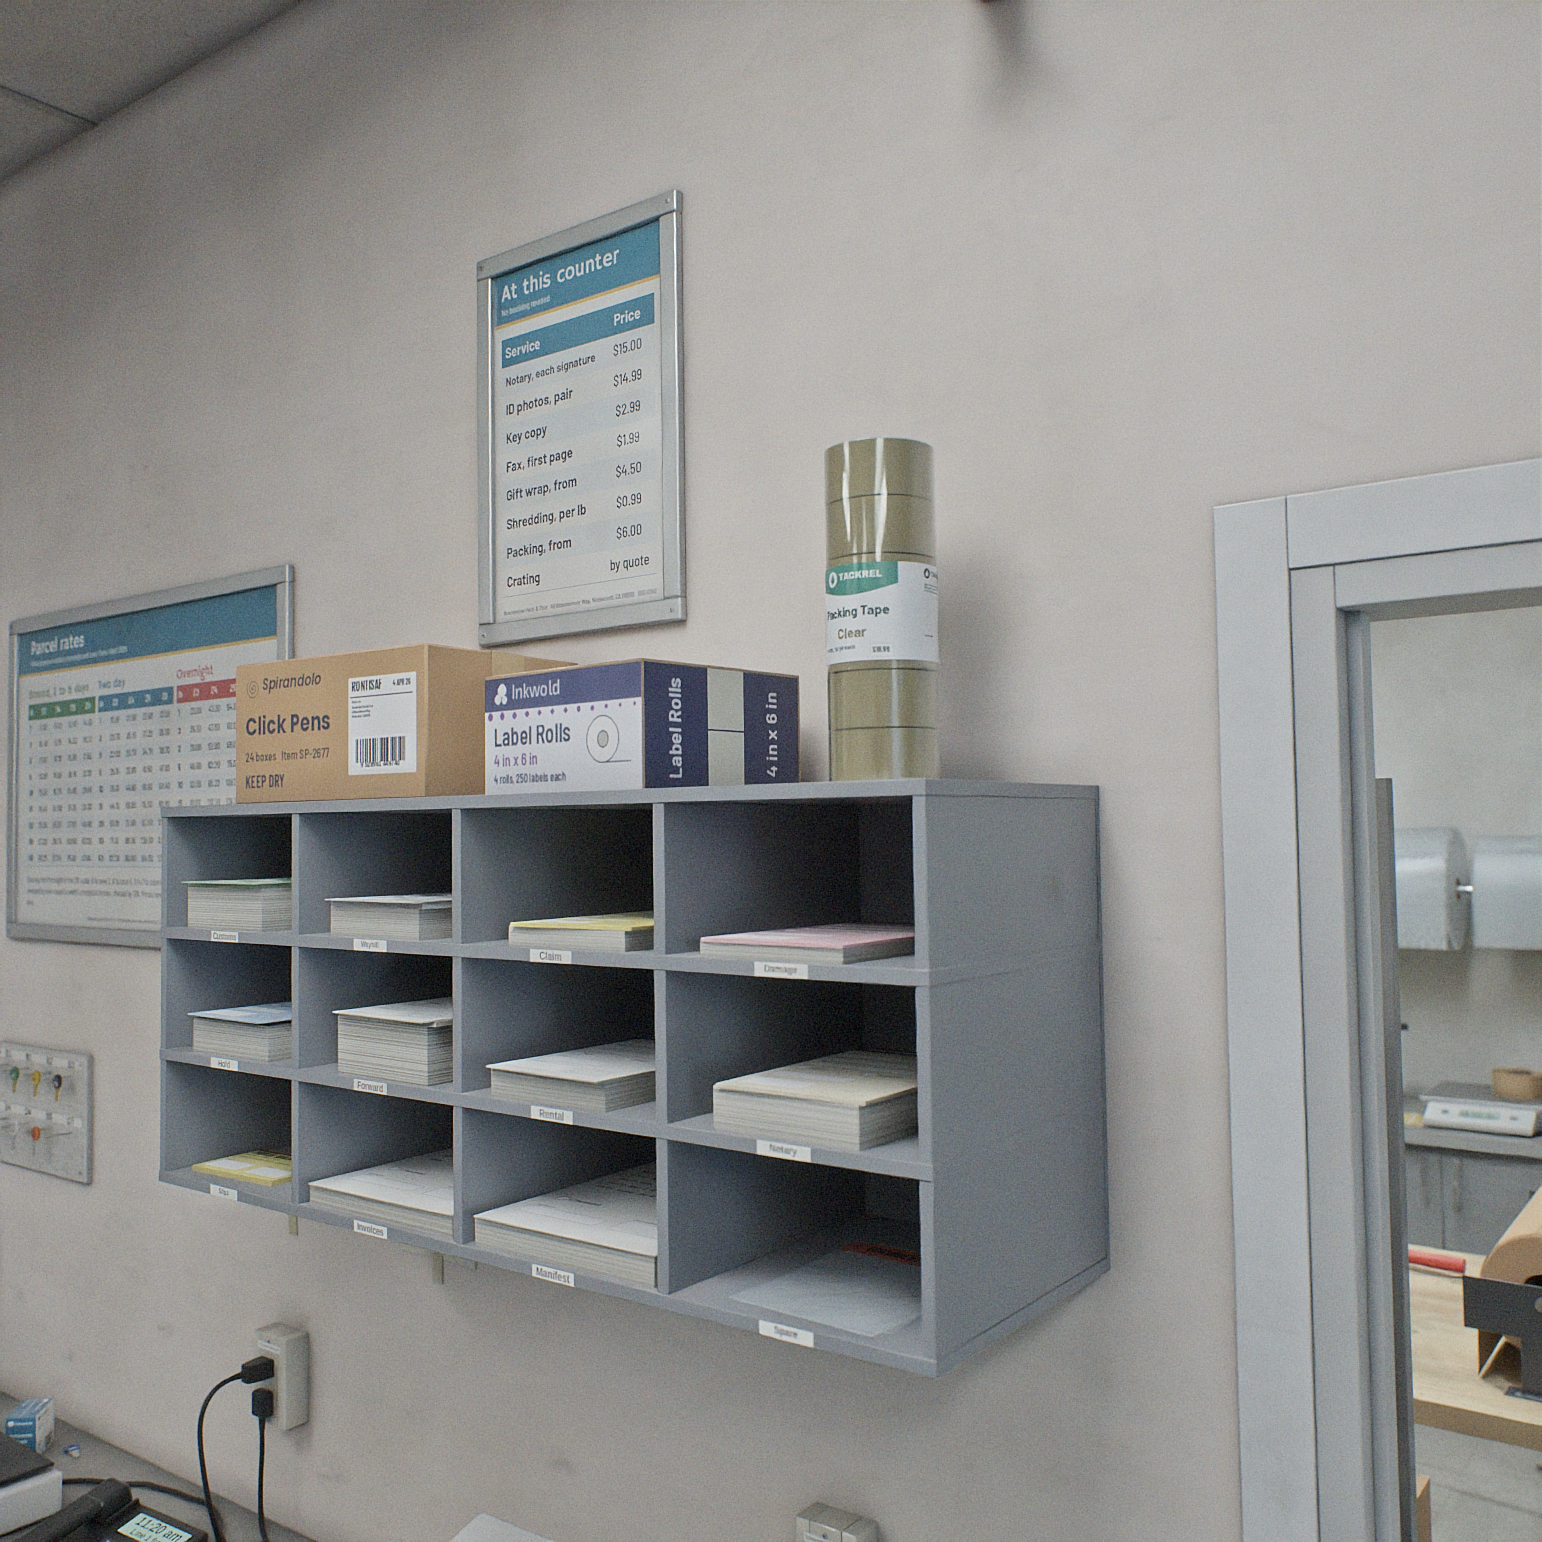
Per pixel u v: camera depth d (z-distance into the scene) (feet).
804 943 3.519
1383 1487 3.656
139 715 7.196
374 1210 4.509
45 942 7.742
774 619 4.811
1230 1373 3.819
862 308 4.630
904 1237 4.235
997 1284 3.498
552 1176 4.528
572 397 5.398
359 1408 6.020
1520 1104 14.126
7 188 8.253
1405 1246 5.803
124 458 7.384
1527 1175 13.636
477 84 5.800
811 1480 4.624
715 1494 4.860
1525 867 14.136
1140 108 4.072
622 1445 5.121
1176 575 3.970
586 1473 5.224
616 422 5.256
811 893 4.329
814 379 4.738
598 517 5.298
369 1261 6.007
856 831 4.542
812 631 4.715
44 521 7.878
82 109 7.492
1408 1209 14.264
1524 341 3.459
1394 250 3.646
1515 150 3.483
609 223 5.274
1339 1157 3.653
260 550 6.628
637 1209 4.249
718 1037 3.943
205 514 6.914
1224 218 3.916
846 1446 4.547
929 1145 3.276
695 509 5.036
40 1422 7.051
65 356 7.788
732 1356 4.832
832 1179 4.360
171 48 6.924
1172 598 3.975
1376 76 3.684
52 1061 7.579
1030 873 3.728
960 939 3.416
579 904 4.673
